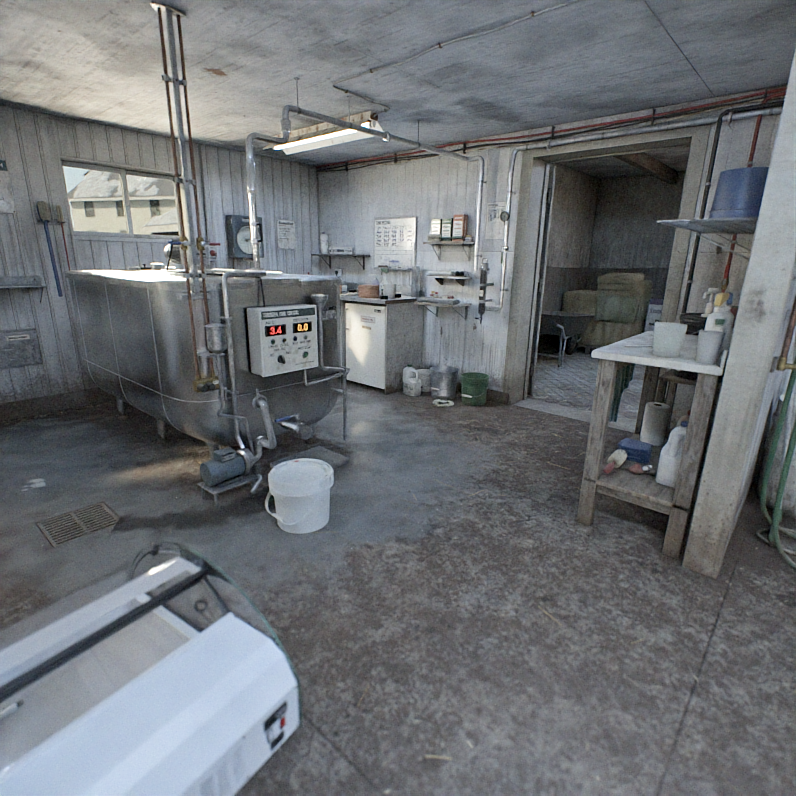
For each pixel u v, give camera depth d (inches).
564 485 110.64
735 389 71.44
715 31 83.14
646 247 271.49
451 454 127.13
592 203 279.93
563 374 218.81
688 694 57.57
